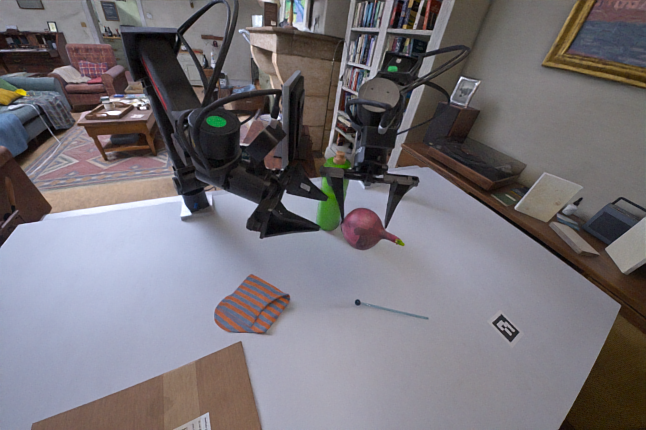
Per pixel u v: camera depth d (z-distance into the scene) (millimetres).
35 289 358
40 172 1786
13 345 285
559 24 939
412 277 527
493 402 333
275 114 256
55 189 1650
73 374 279
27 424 225
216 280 446
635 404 607
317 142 2871
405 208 765
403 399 326
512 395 343
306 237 584
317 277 490
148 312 372
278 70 2085
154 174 2028
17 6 3145
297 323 402
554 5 936
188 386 297
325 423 291
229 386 306
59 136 2363
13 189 1121
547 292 541
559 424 310
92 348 310
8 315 314
